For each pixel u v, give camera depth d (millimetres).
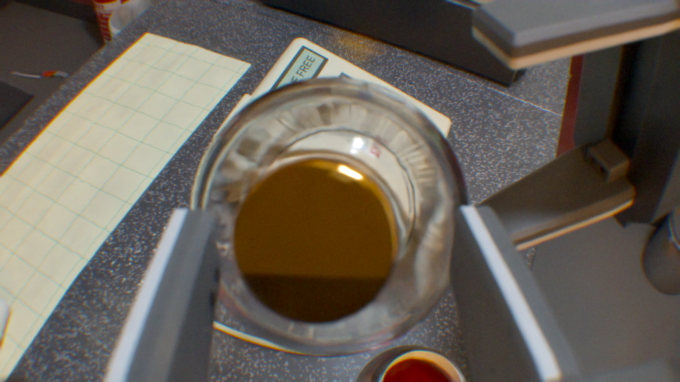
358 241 90
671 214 1403
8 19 2237
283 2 712
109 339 415
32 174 516
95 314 428
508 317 85
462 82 653
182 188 522
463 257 114
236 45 672
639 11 114
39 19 2229
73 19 2223
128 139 557
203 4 732
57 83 1934
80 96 598
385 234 90
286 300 91
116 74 625
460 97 634
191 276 93
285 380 408
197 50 658
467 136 593
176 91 609
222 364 413
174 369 76
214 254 114
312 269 91
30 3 2294
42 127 564
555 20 115
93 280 449
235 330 428
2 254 451
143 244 478
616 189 175
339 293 91
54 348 403
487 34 123
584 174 183
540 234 174
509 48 115
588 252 1583
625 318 1433
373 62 665
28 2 2295
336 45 683
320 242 91
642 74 156
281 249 91
